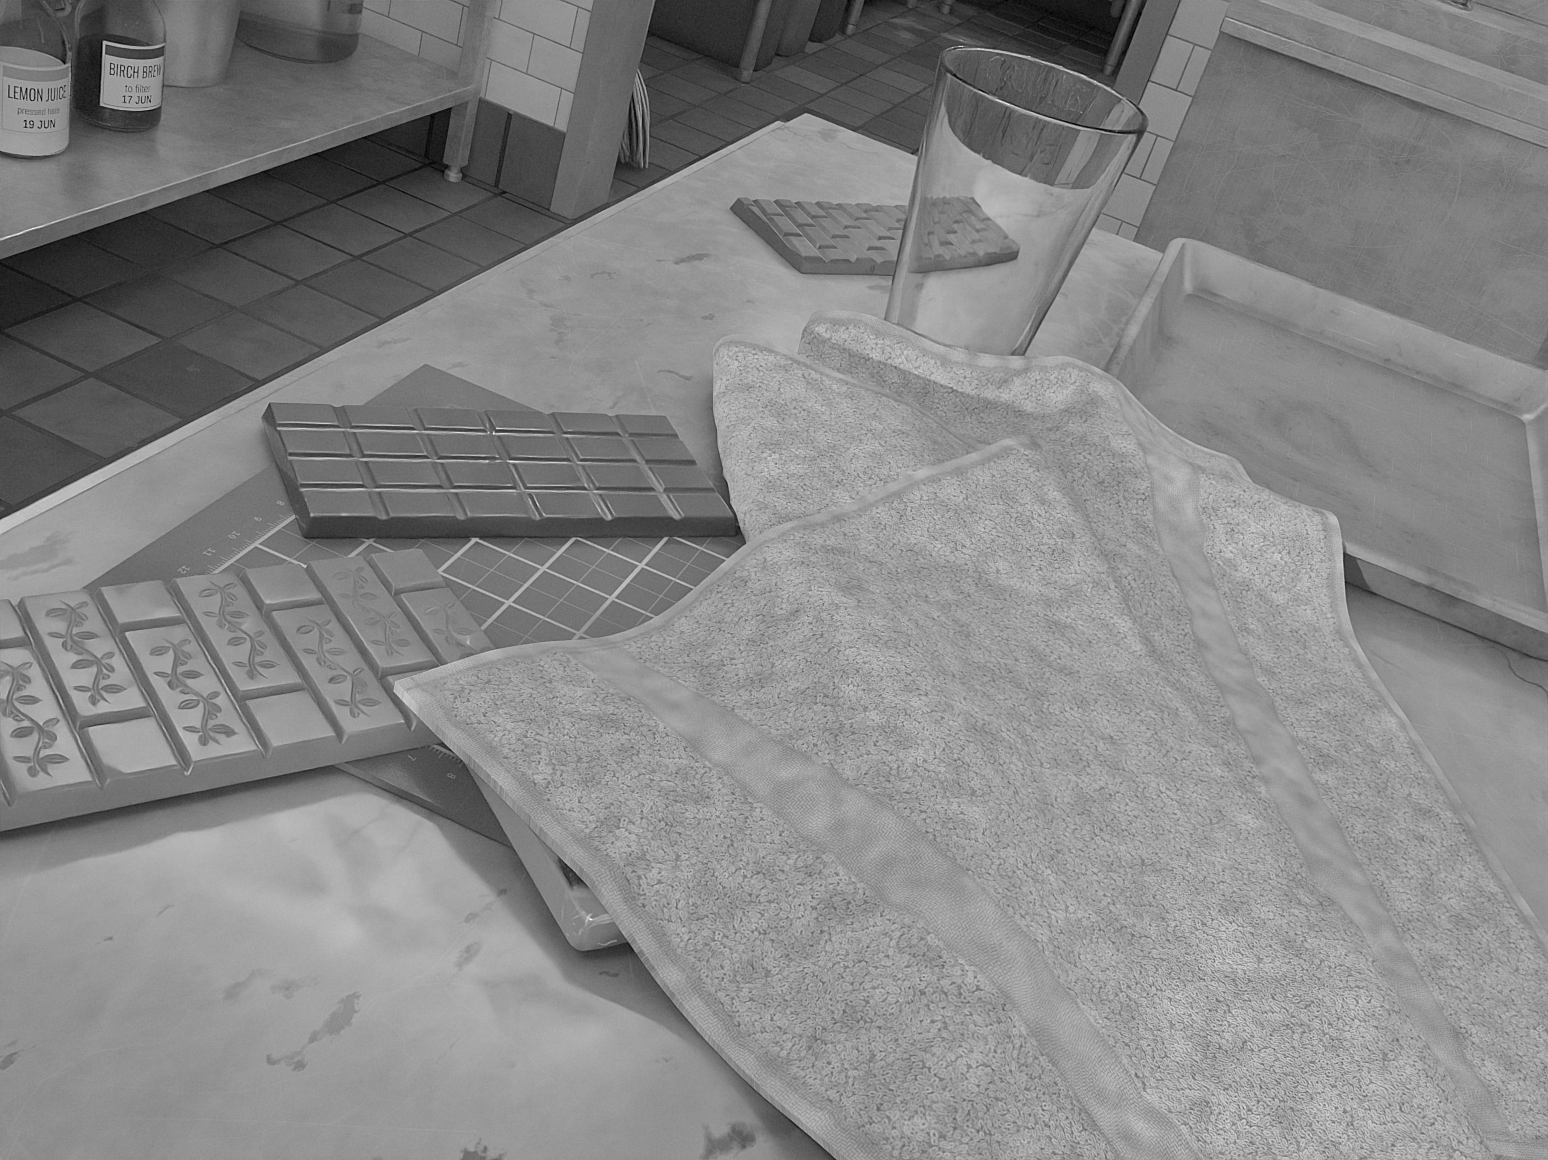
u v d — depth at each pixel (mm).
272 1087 366
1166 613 629
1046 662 541
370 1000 392
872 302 836
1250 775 563
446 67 3249
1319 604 671
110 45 2473
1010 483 623
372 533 542
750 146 988
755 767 467
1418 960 505
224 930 398
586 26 3106
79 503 523
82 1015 369
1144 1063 415
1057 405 731
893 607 532
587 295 752
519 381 667
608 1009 409
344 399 619
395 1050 383
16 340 2371
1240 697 604
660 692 494
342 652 476
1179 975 442
